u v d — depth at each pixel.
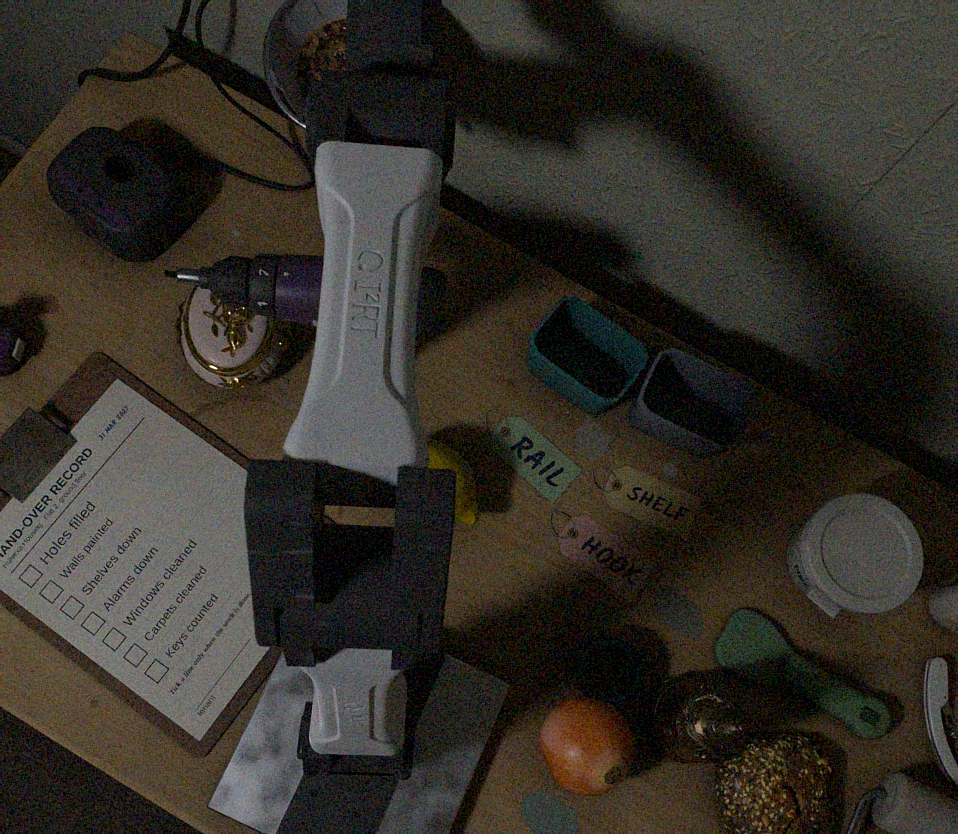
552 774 0.778
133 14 1.050
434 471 0.402
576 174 0.872
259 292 0.694
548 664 0.847
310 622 0.442
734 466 0.909
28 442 0.843
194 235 0.924
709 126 0.722
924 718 0.863
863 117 0.634
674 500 0.895
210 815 0.793
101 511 0.845
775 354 0.972
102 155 0.877
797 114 0.664
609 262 0.981
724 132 0.719
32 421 0.843
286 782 0.785
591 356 0.922
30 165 0.928
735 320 0.953
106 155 0.877
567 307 0.884
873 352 0.876
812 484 0.911
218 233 0.926
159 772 0.798
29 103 1.502
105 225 0.861
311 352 0.903
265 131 0.959
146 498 0.851
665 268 0.935
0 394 0.869
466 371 0.911
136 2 1.022
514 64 0.779
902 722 0.860
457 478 0.816
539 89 0.791
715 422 0.915
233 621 0.830
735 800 0.804
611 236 0.934
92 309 0.896
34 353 0.881
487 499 0.881
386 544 0.453
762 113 0.681
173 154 0.944
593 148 0.823
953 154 0.620
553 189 0.914
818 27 0.588
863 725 0.836
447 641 0.845
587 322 0.893
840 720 0.844
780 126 0.683
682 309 0.989
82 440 0.860
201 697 0.812
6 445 0.835
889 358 0.871
